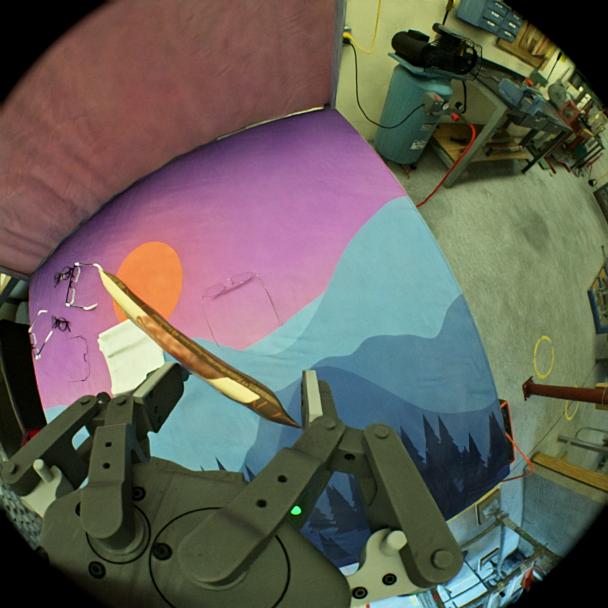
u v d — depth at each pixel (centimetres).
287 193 51.9
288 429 42.9
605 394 43.8
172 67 28.1
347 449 6.8
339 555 35.9
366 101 111.0
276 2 19.9
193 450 42.2
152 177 55.2
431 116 86.1
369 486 6.5
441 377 43.7
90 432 6.2
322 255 48.9
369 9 43.8
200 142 55.0
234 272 48.7
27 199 30.1
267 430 42.9
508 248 135.0
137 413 7.4
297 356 45.4
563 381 113.3
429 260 48.2
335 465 7.1
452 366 43.9
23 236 37.1
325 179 52.4
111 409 6.5
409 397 43.2
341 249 49.0
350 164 53.2
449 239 136.6
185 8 14.6
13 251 37.5
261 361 45.4
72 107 21.0
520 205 142.4
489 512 94.4
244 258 49.2
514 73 67.2
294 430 42.8
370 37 62.2
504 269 132.1
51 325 48.2
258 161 54.1
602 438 88.6
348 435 7.5
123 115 32.9
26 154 20.0
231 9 19.1
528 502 87.2
